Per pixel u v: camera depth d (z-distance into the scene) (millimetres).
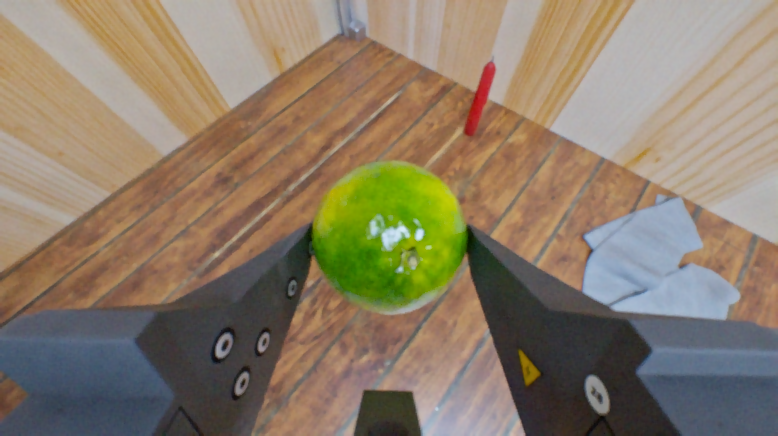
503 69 477
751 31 283
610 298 371
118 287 403
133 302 393
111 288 402
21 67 325
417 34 539
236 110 544
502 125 506
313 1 549
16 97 335
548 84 446
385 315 374
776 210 371
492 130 502
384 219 97
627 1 325
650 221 412
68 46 343
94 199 457
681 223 404
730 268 385
